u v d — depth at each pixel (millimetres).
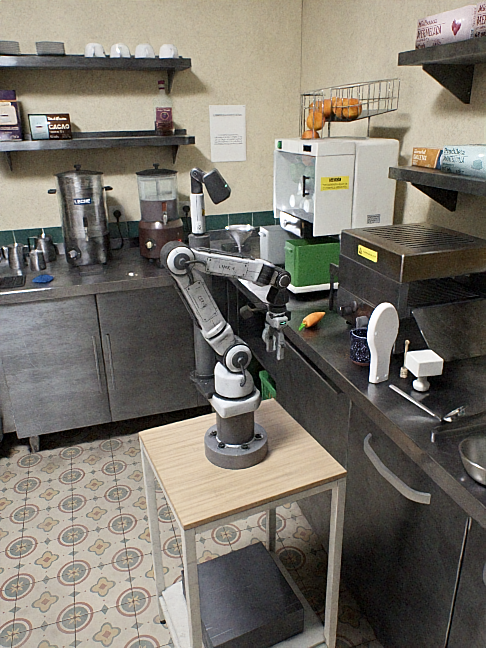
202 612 1527
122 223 2951
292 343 1872
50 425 2570
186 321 2599
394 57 2130
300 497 1287
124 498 2357
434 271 1490
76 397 2560
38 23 2506
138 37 2656
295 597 1568
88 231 2484
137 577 1953
